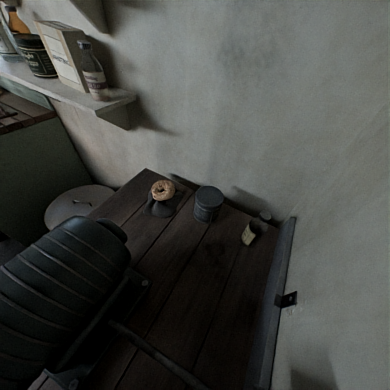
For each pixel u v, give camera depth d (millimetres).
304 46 399
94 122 924
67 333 268
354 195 351
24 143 949
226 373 406
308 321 314
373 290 224
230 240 628
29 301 234
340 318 252
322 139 503
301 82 441
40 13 645
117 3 512
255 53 444
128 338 379
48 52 591
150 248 571
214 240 620
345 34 364
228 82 514
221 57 482
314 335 286
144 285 473
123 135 889
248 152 638
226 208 721
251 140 602
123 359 399
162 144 807
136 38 550
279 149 579
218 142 666
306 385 260
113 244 313
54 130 1045
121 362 395
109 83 711
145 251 562
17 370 220
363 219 297
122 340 418
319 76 420
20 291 234
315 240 419
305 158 560
